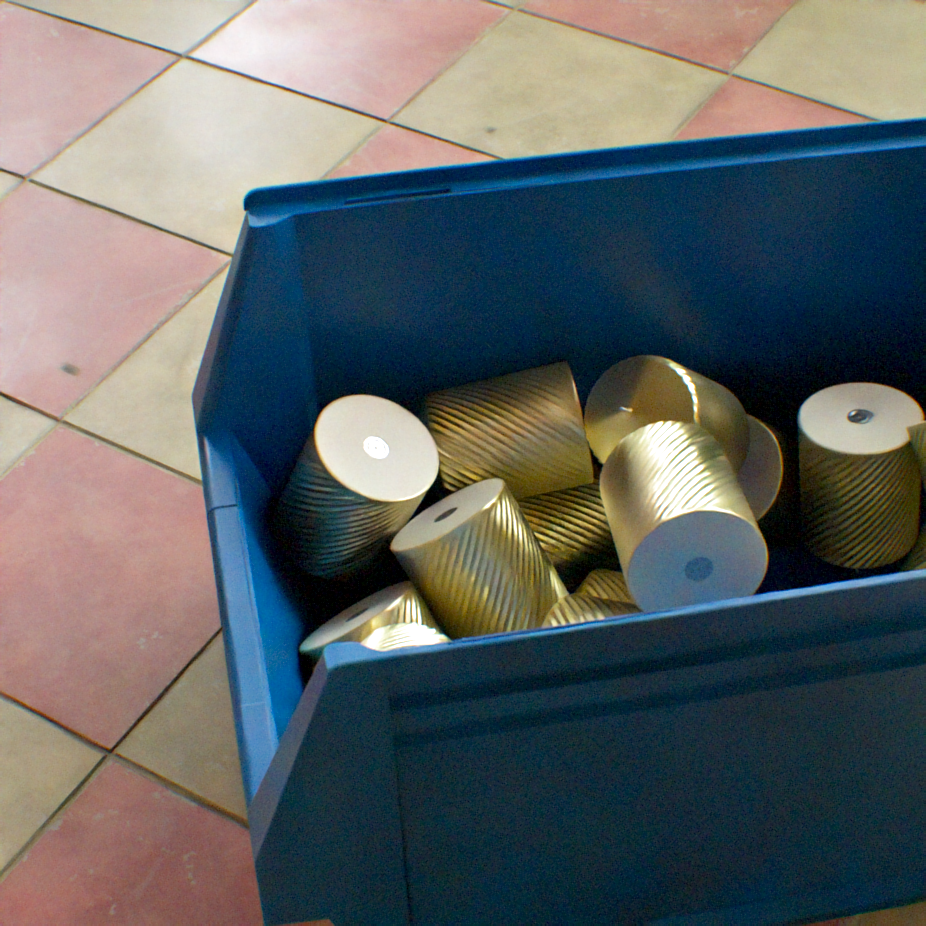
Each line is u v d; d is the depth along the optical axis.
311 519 1.055
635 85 1.570
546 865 0.932
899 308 1.146
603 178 1.042
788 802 0.935
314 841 0.871
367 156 1.497
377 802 0.859
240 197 1.459
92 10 1.661
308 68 1.588
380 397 1.116
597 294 1.095
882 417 1.080
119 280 1.388
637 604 0.960
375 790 0.853
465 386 1.100
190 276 1.391
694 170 1.050
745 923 0.993
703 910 0.989
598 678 0.831
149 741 1.090
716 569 0.954
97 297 1.374
